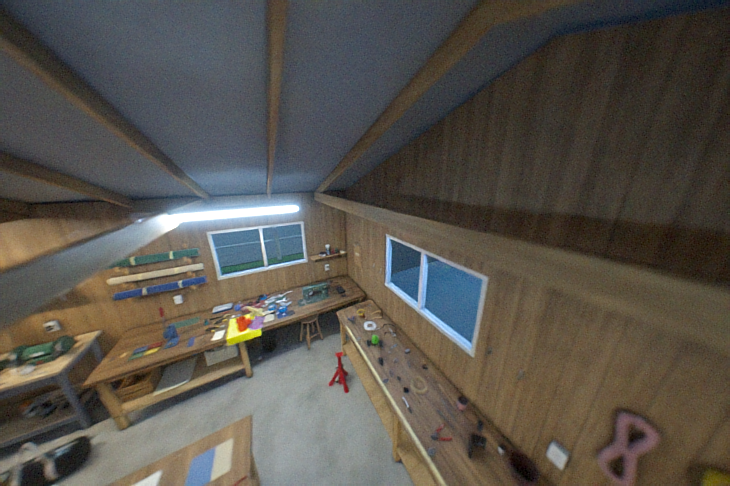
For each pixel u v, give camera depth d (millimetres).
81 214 2260
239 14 720
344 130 1633
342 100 1266
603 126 900
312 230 3605
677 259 785
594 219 966
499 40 1003
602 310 987
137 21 693
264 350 3247
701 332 457
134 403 2339
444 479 1334
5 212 1919
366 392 2632
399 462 1984
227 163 1899
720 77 666
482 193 1430
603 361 1009
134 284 2614
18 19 639
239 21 741
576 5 800
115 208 2375
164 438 2192
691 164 732
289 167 2243
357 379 2803
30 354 2055
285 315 2943
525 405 1379
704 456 796
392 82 1177
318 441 2150
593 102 916
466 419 1660
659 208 804
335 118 1447
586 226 993
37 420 2163
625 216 882
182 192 2513
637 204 850
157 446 2127
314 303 3217
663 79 757
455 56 919
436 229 1114
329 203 2755
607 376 1004
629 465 947
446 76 1198
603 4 771
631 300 540
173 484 1327
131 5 648
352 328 2675
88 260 802
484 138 1363
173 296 2856
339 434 2206
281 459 2016
